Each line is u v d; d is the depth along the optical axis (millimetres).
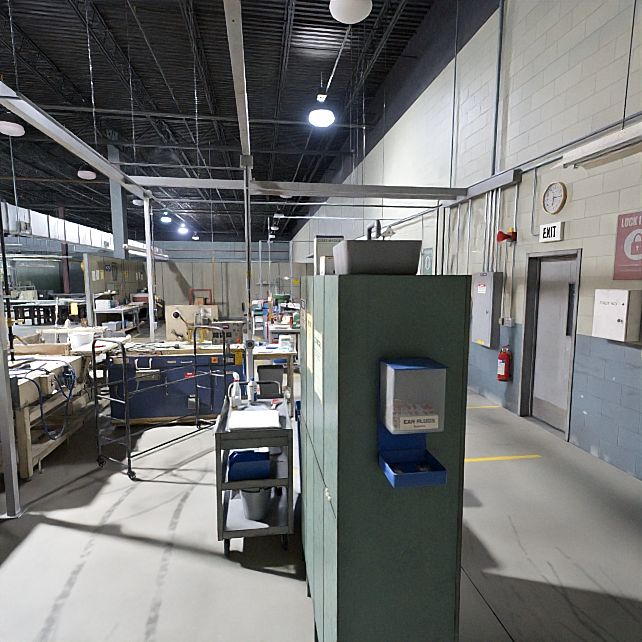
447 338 1393
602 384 4186
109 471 3946
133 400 5074
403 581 1469
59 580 2547
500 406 5921
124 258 15307
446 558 1485
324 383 1643
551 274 5097
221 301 17969
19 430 3689
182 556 2749
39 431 4596
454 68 7030
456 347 1401
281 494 3196
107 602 2373
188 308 5498
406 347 1374
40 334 5721
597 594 2442
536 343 5388
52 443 4167
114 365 4981
